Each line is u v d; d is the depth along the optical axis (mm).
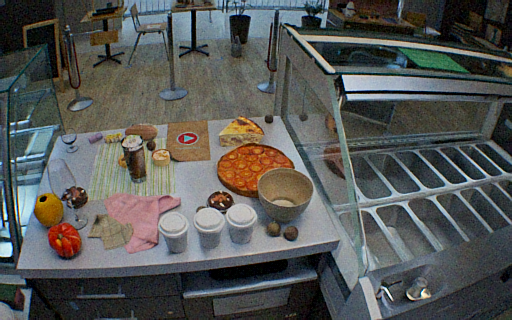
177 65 4394
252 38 5403
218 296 1086
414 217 1331
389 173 1764
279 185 1082
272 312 1247
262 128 1415
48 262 816
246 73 4275
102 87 3849
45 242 868
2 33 4111
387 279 964
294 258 1199
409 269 974
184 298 1054
